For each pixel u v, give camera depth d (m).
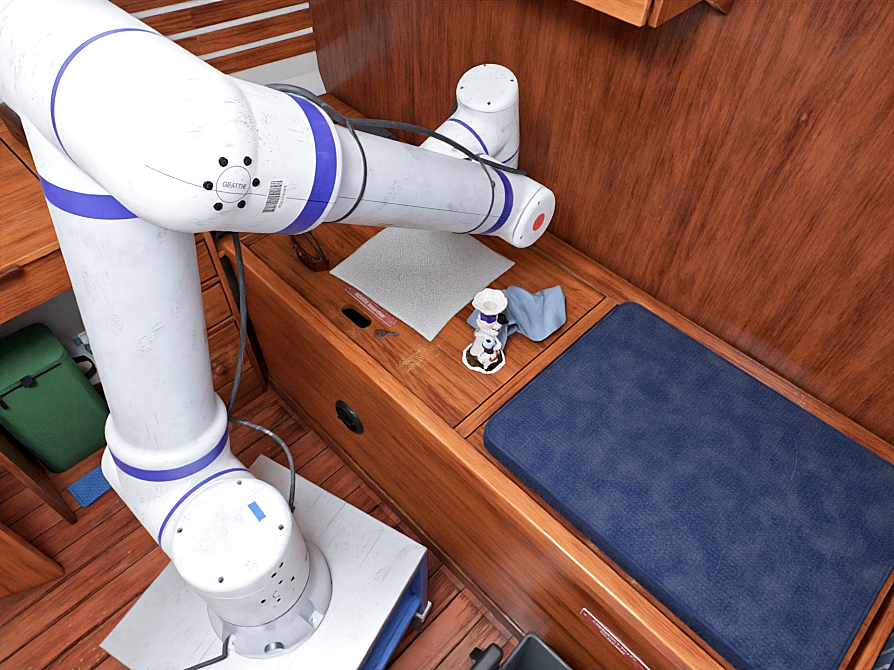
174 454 0.837
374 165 0.633
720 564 0.930
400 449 1.295
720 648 0.886
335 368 1.311
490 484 1.038
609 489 1.002
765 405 1.110
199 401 0.819
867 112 0.868
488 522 1.155
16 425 1.469
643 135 1.141
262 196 0.513
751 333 1.211
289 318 1.350
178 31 1.530
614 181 1.246
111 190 0.482
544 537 0.989
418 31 1.415
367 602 1.051
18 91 0.519
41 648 1.397
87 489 1.619
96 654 1.391
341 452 1.648
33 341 1.473
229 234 1.438
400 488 1.458
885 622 0.927
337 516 1.144
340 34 1.632
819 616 0.891
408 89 1.554
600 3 0.856
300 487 1.178
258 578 0.804
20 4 0.522
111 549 1.534
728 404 1.106
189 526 0.837
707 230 1.154
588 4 0.870
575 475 1.018
